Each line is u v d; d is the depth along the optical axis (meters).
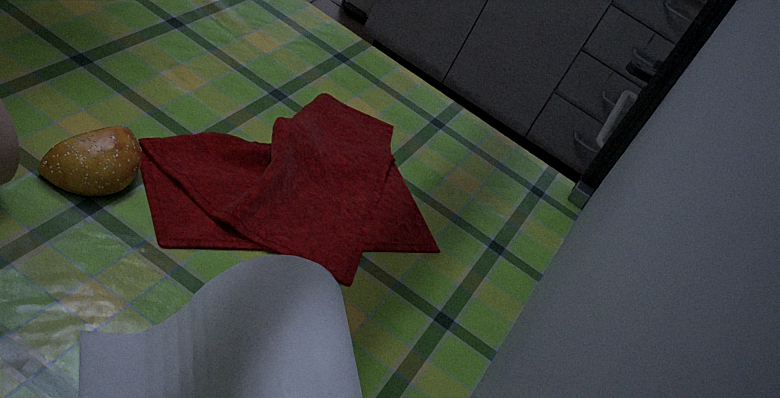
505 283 1.121
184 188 0.984
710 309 0.257
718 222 0.328
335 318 0.776
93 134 0.921
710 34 1.181
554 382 0.449
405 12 2.974
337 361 0.736
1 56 1.031
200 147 1.043
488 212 1.224
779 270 0.220
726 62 0.717
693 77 0.963
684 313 0.284
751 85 0.488
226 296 0.777
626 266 0.481
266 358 0.714
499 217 1.227
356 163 1.141
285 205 1.036
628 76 2.769
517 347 0.799
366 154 1.165
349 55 1.384
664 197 0.522
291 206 1.041
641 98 1.257
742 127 0.421
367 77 1.357
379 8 3.006
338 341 0.756
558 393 0.414
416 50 3.020
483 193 1.255
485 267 1.128
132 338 0.813
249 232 0.975
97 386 0.764
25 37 1.076
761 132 0.366
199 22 1.269
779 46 0.486
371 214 1.095
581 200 1.330
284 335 0.731
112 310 0.832
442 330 1.006
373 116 1.281
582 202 1.331
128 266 0.879
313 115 1.183
